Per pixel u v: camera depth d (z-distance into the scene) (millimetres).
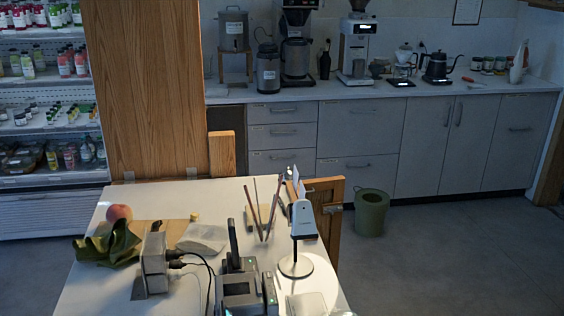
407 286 2503
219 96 2677
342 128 2880
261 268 1237
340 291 1157
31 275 2541
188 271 1221
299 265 1232
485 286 2506
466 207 3292
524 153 3216
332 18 3181
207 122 2709
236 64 3212
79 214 2745
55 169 2727
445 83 2973
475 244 2871
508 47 3511
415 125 2961
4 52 2789
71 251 2753
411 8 3256
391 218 3146
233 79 3048
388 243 2874
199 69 1547
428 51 3413
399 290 2473
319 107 2789
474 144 3107
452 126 3013
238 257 1157
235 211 1507
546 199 3287
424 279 2558
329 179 1959
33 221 2709
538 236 2958
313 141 2886
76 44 2842
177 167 1710
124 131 1607
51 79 2567
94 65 1481
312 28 3189
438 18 3311
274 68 2675
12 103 2934
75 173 2617
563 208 3290
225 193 1617
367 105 2838
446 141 3057
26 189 2595
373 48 3330
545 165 3198
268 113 2750
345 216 3163
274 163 2909
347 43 2925
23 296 2385
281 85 2857
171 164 1700
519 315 2303
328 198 2007
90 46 1450
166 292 1132
